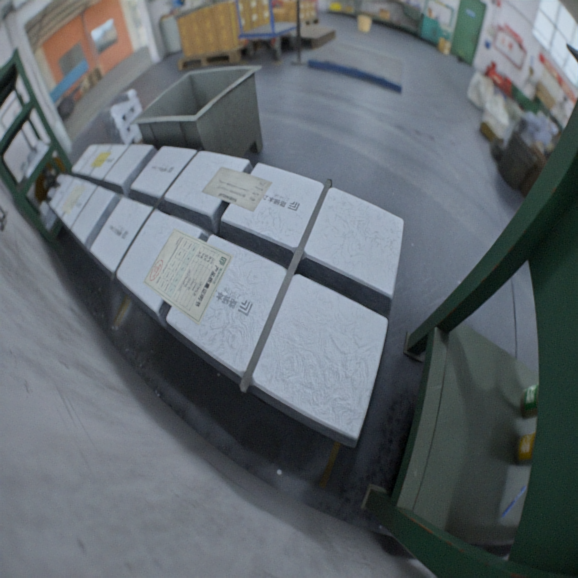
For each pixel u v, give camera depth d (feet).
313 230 1.640
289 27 5.380
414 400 2.057
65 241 3.376
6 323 0.429
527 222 0.640
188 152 2.171
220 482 1.294
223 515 0.917
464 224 2.946
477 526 0.944
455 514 1.056
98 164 2.516
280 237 1.623
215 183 1.899
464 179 3.422
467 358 1.540
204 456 1.561
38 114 1.495
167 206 1.952
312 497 1.781
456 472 1.198
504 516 0.880
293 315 1.396
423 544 0.711
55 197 2.504
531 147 2.664
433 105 4.817
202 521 0.757
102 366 1.462
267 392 1.239
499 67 8.784
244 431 2.048
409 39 10.615
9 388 0.281
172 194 1.905
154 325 2.502
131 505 0.523
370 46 7.462
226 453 1.964
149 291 1.510
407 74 5.887
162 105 2.706
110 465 0.614
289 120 4.065
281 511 1.358
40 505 0.166
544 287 0.574
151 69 8.799
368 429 1.996
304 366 1.277
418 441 1.350
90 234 1.892
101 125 6.132
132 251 1.677
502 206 3.194
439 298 2.476
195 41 5.974
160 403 1.988
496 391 1.382
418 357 2.207
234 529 0.845
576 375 0.266
